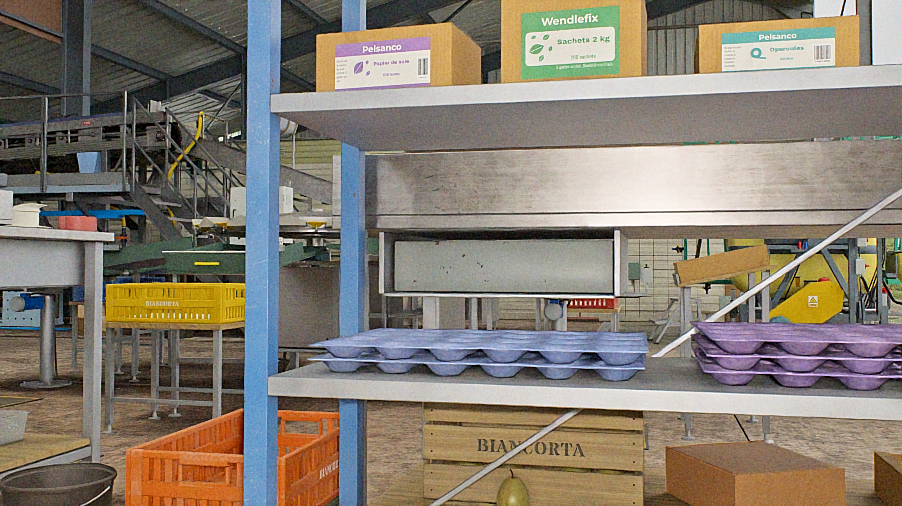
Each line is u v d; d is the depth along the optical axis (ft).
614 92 3.971
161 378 19.740
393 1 61.515
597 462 6.226
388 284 6.373
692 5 76.183
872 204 5.209
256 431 4.344
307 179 34.218
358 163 5.715
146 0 52.361
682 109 4.247
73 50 44.707
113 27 55.902
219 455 6.400
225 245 17.341
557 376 4.191
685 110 4.274
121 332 20.652
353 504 5.656
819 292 26.194
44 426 13.794
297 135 85.138
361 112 4.353
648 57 77.351
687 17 76.647
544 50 4.405
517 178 5.724
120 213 35.392
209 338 30.753
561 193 5.653
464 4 64.652
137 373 19.274
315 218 16.873
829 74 3.755
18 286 8.162
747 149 5.387
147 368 21.667
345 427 5.683
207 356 24.596
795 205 5.312
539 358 4.461
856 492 6.867
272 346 4.397
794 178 5.317
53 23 44.040
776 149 5.347
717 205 5.420
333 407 15.732
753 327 4.697
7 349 26.505
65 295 44.417
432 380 4.197
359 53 4.612
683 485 6.582
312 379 4.281
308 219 16.858
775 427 13.872
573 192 5.635
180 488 6.460
